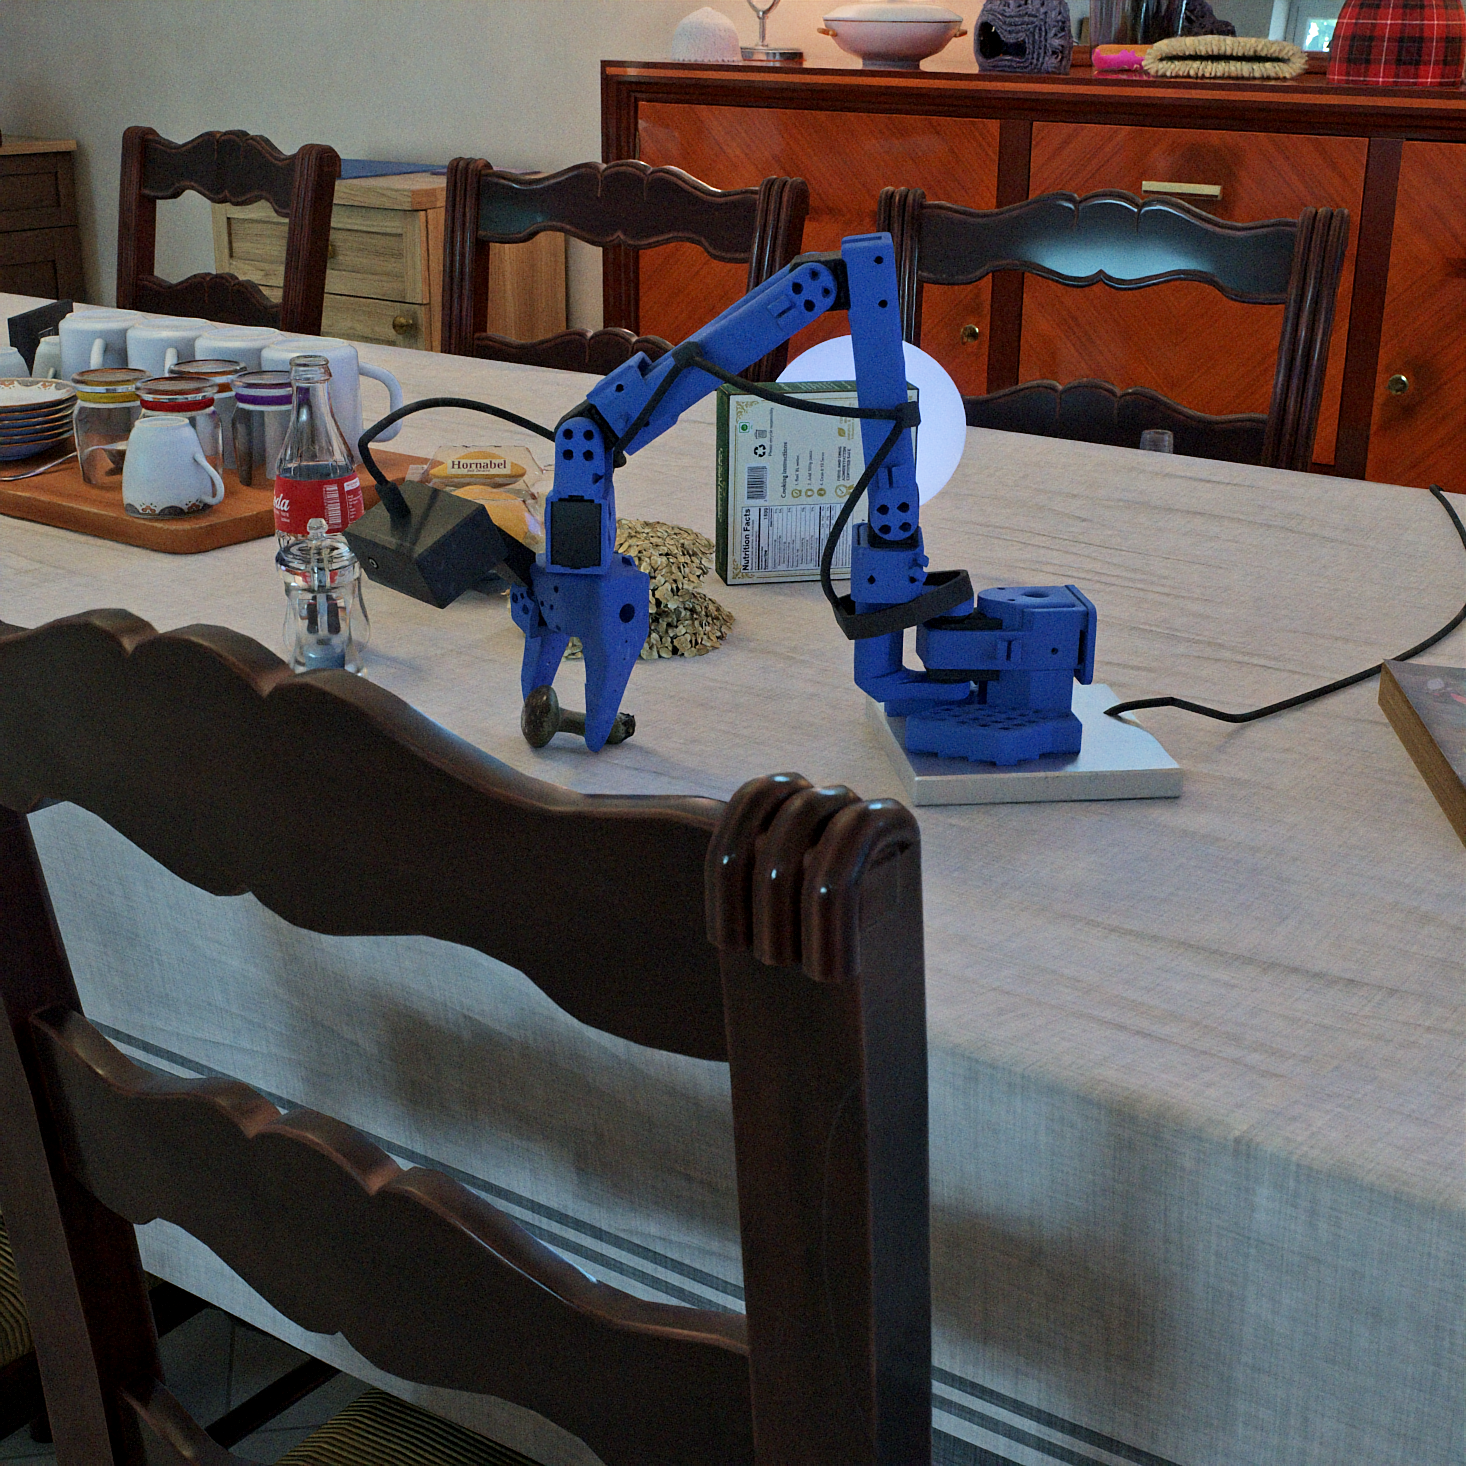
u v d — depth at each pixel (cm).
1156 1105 70.2
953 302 309.7
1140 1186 71.2
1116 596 138.8
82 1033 80.2
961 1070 73.9
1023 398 208.4
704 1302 87.5
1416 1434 69.2
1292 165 275.8
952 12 320.9
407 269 374.1
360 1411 105.5
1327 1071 75.7
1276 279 196.9
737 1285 86.0
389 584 103.1
